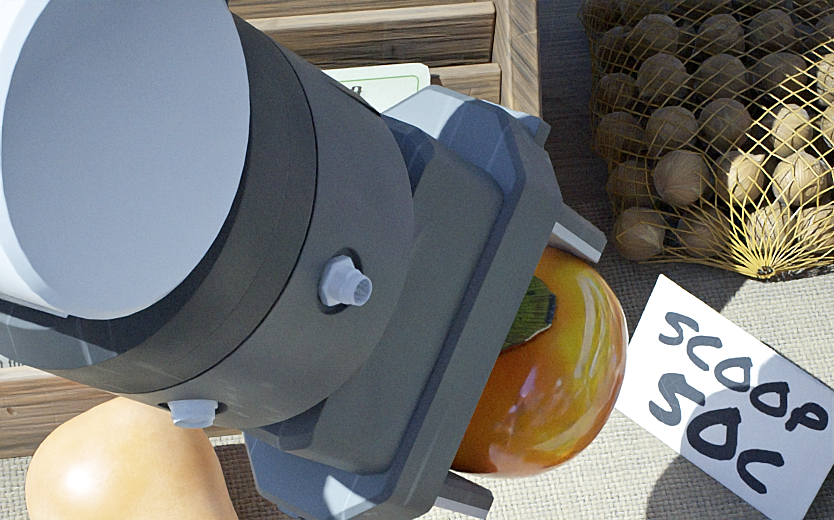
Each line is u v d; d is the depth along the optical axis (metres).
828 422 0.696
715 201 0.771
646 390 0.740
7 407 0.698
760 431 0.716
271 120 0.402
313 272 0.420
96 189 0.333
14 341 0.413
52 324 0.405
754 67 0.859
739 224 0.808
